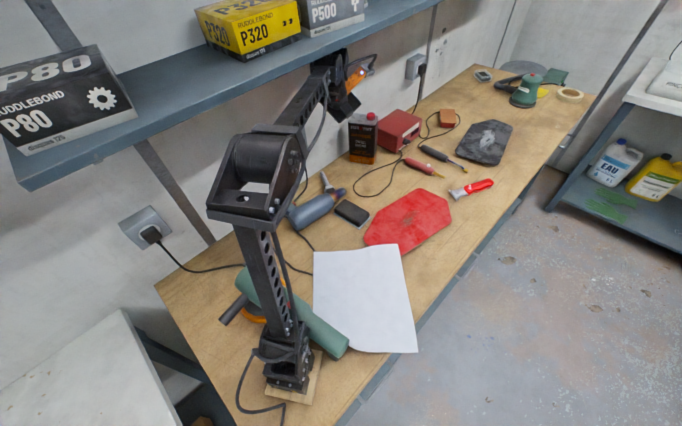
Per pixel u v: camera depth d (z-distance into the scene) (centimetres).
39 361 75.3
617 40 169.9
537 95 143.9
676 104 132.1
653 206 185.7
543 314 161.7
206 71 54.3
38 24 46.1
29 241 60.3
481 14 148.6
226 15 53.2
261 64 54.8
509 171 110.7
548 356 147.9
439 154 115.6
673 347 147.0
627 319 157.1
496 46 184.5
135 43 55.9
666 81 132.3
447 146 122.9
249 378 69.9
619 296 165.5
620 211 184.8
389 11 70.6
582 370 143.0
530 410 134.0
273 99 85.1
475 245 90.2
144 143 66.2
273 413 65.0
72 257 67.9
